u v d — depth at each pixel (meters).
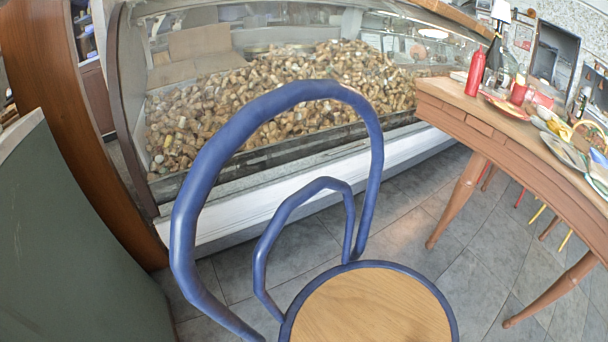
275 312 0.348
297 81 0.224
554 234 0.866
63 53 0.324
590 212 0.228
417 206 1.241
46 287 0.175
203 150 0.180
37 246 0.190
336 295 0.434
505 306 0.640
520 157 0.469
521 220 1.040
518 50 2.412
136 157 0.527
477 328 0.609
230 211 0.713
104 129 1.869
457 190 0.755
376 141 0.382
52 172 0.290
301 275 0.935
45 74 0.314
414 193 1.332
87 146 0.495
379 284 0.447
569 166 0.293
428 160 1.626
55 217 0.269
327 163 0.838
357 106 0.309
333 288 0.449
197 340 0.673
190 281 0.193
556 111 0.983
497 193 1.279
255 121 0.196
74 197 0.364
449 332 0.326
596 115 1.111
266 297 0.313
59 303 0.189
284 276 0.932
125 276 0.492
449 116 0.691
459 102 0.600
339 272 0.477
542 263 0.739
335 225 1.160
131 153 0.507
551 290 0.362
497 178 1.420
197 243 0.720
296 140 0.765
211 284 0.885
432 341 0.319
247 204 0.734
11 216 0.143
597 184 0.201
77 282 0.269
